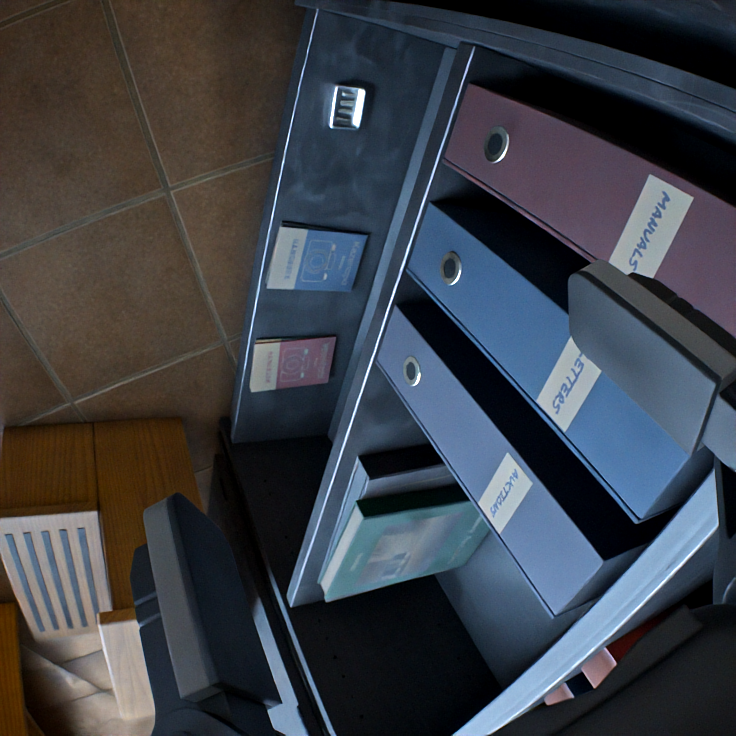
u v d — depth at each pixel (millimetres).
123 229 764
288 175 742
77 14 557
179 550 82
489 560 764
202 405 1035
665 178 247
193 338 934
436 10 387
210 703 68
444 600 851
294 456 1038
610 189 279
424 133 768
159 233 793
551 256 402
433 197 434
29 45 553
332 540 687
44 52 568
